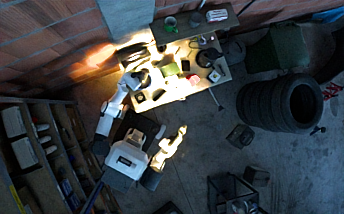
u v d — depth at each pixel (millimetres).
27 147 1188
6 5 616
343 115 3275
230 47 2400
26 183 1248
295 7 2084
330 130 3220
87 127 2574
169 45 1837
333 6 2608
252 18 2136
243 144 2591
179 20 1369
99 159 2605
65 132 2020
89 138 2580
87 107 2569
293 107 2343
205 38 1889
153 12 1182
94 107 2584
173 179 2766
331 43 3202
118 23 1156
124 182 1305
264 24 2635
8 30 752
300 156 3107
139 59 1646
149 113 2699
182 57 1858
